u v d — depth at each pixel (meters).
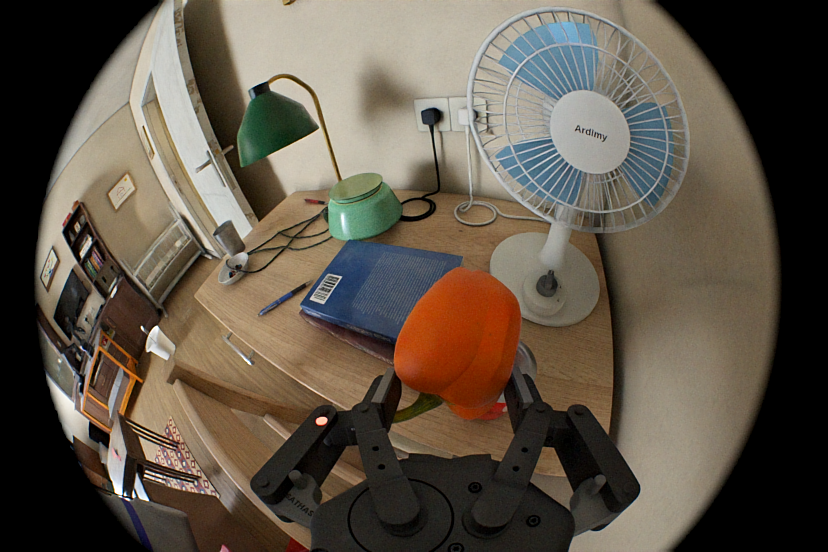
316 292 0.361
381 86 0.426
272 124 0.283
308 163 0.695
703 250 0.097
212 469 0.719
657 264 0.198
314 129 0.345
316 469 0.074
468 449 0.227
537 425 0.076
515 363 0.182
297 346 0.359
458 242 0.458
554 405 0.236
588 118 0.123
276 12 0.253
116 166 0.790
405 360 0.110
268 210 1.008
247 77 0.453
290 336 0.375
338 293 0.351
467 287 0.120
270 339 0.376
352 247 0.419
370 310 0.321
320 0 0.236
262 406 0.312
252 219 0.794
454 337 0.107
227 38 0.303
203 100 0.549
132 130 0.799
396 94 0.434
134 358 1.232
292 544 0.490
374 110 0.484
